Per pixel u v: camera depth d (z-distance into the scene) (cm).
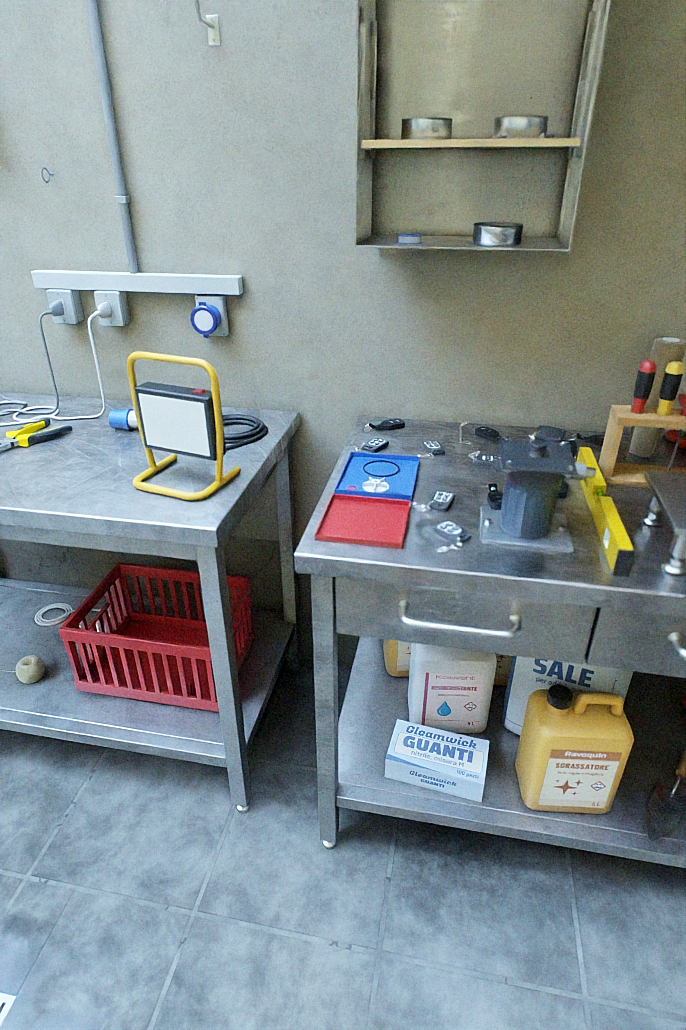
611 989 122.3
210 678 151.4
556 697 124.0
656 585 94.7
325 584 108.3
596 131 120.0
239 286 145.9
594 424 147.9
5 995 122.0
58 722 155.8
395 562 100.4
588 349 139.9
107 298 151.9
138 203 143.3
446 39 117.4
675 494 101.2
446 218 132.3
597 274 132.1
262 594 193.9
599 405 145.5
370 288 142.5
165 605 182.3
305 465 168.5
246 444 142.2
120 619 181.5
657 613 94.9
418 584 100.8
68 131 138.7
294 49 123.1
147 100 132.6
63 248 152.0
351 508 115.6
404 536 107.3
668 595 93.0
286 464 162.3
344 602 110.0
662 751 147.4
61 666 173.0
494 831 132.6
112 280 150.5
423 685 144.3
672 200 123.1
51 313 151.7
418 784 139.3
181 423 118.4
